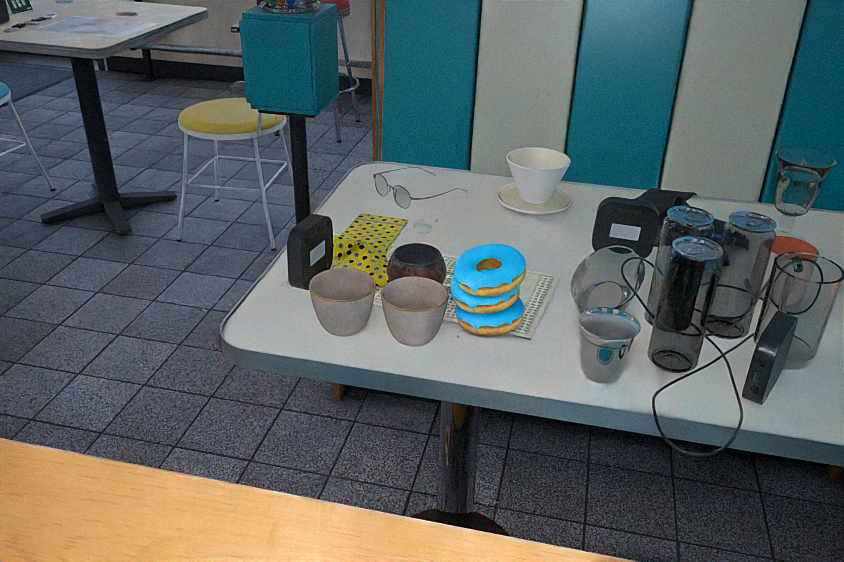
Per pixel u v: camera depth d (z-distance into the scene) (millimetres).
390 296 1056
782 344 908
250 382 2170
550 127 2002
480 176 1566
